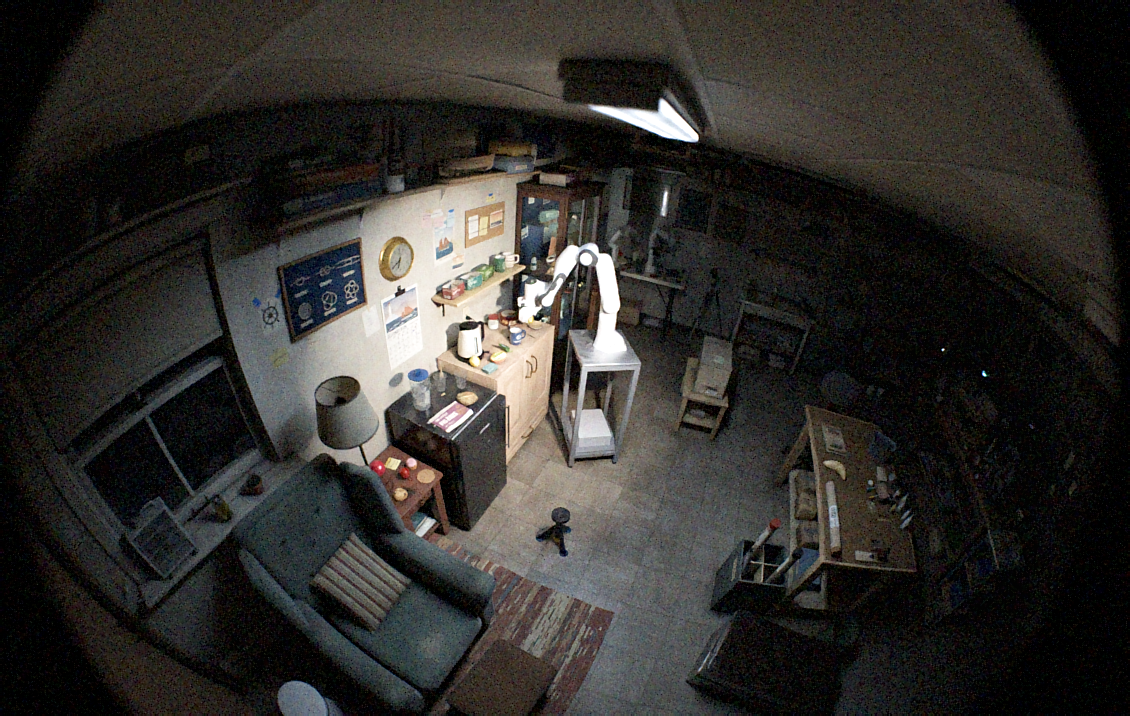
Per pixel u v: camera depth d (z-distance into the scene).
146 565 0.610
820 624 1.497
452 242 2.227
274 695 0.884
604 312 2.489
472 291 2.302
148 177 0.500
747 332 4.644
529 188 2.670
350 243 1.507
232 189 0.905
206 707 0.361
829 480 1.741
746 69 0.467
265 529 1.039
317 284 1.407
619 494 2.627
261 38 0.268
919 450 2.573
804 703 0.862
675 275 4.574
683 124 1.023
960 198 0.609
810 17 0.203
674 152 2.277
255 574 0.837
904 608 1.327
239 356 1.099
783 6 0.205
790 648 1.185
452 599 1.474
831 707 0.908
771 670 1.099
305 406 1.487
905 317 3.603
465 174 1.841
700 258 4.715
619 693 1.328
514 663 1.263
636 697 1.299
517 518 2.390
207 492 1.036
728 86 0.633
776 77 0.453
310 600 1.173
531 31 0.454
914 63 0.166
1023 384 1.945
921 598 1.323
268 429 1.279
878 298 3.618
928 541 1.771
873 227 3.293
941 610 1.112
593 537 2.290
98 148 0.261
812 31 0.231
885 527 1.357
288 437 1.409
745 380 4.040
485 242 2.566
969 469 1.506
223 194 0.874
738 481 2.728
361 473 1.375
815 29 0.223
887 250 3.450
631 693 1.324
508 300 3.108
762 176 3.918
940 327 3.318
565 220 2.674
